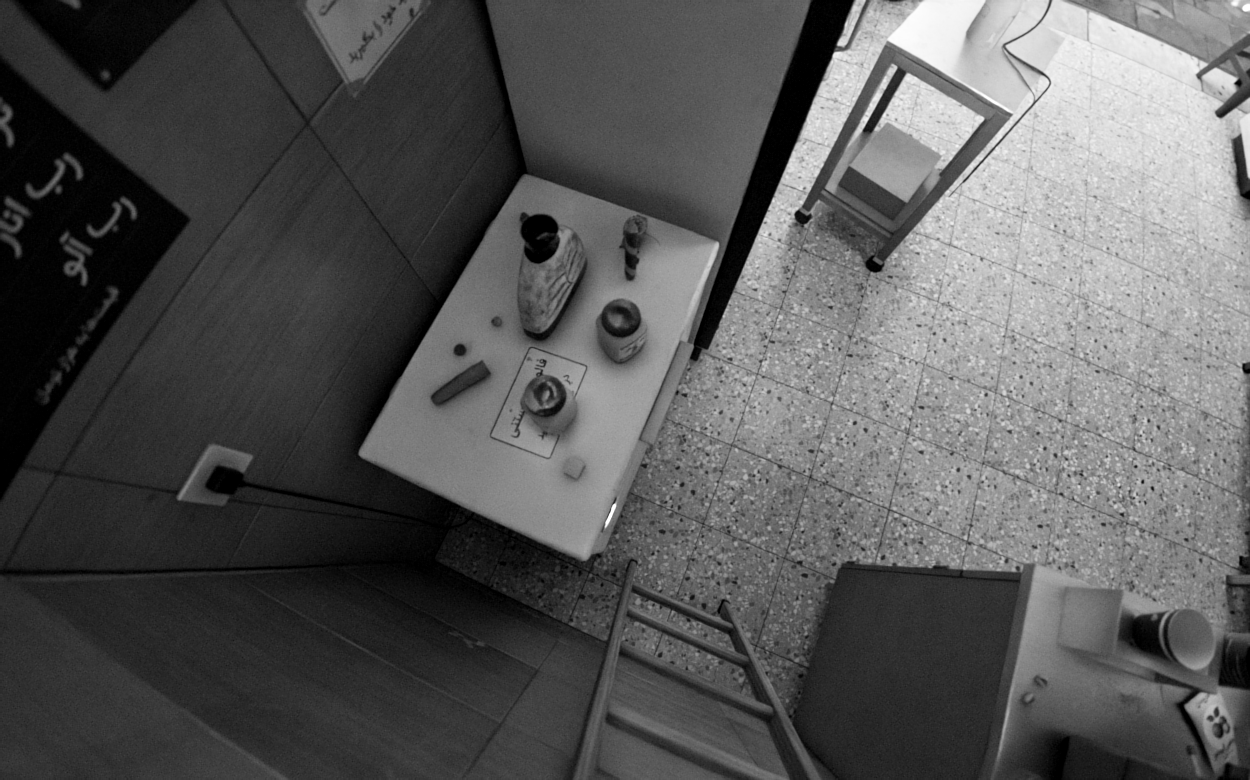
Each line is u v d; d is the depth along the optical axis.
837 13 0.582
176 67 0.425
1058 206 2.076
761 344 1.858
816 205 2.061
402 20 0.661
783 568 1.611
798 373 1.822
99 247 0.415
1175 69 2.400
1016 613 0.778
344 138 0.654
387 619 0.876
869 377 1.819
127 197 0.422
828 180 1.829
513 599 1.606
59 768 0.267
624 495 1.399
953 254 1.989
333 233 0.705
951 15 1.300
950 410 1.780
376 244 0.802
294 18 0.516
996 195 2.088
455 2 0.742
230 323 0.597
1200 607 1.554
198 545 0.667
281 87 0.538
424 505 1.389
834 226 2.025
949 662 0.889
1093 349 1.860
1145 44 2.454
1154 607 0.658
